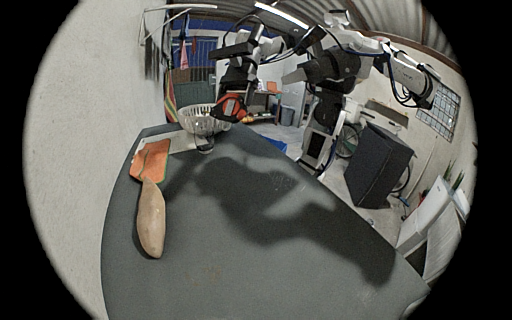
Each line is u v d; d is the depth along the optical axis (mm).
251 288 120
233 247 179
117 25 128
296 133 2983
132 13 173
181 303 80
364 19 738
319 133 578
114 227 142
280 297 105
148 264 116
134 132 464
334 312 60
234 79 317
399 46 598
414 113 825
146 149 386
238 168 363
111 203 184
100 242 97
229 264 152
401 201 1063
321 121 566
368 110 1633
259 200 272
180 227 195
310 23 1609
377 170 892
